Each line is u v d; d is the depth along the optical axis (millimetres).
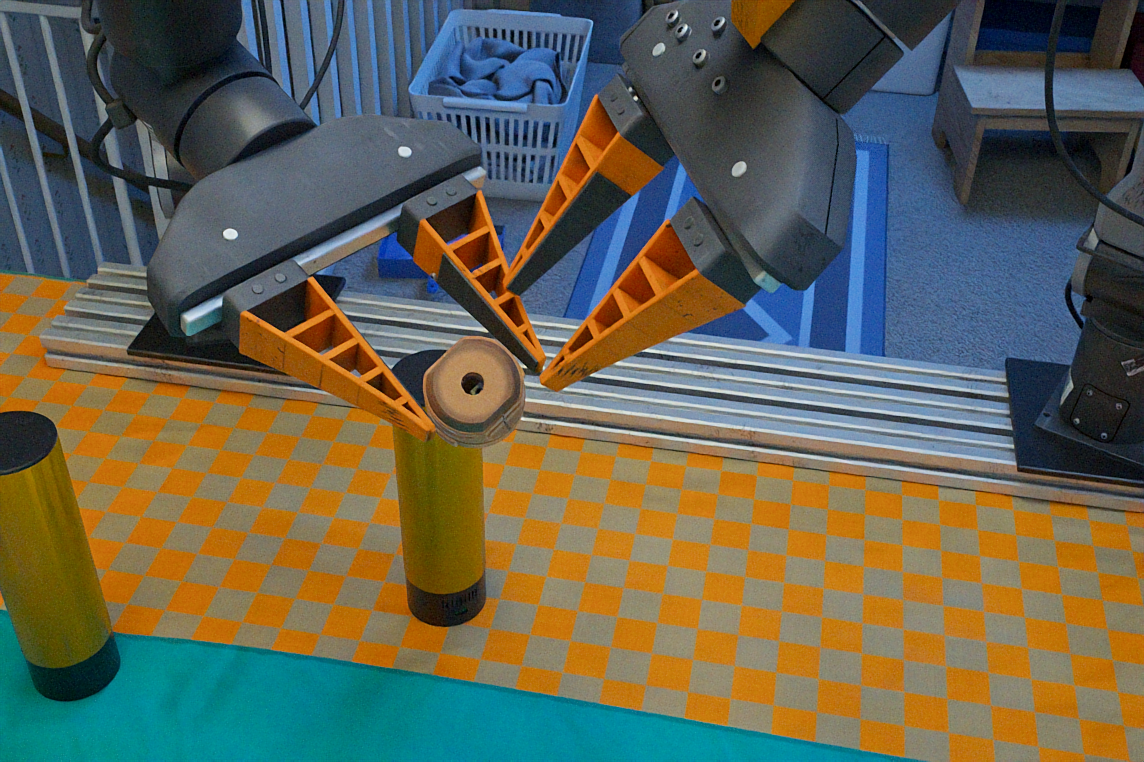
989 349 2579
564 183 541
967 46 2985
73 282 1127
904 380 994
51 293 1113
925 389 993
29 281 1127
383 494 929
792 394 978
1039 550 899
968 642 834
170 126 572
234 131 558
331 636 827
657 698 794
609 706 788
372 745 763
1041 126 2897
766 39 460
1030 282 2768
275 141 568
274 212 547
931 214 2977
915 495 940
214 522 904
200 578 863
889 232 2913
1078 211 3001
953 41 3099
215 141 560
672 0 3721
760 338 2582
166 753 755
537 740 768
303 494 927
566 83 3462
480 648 822
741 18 468
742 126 462
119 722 769
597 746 765
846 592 865
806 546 898
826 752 765
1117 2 2986
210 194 545
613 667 812
